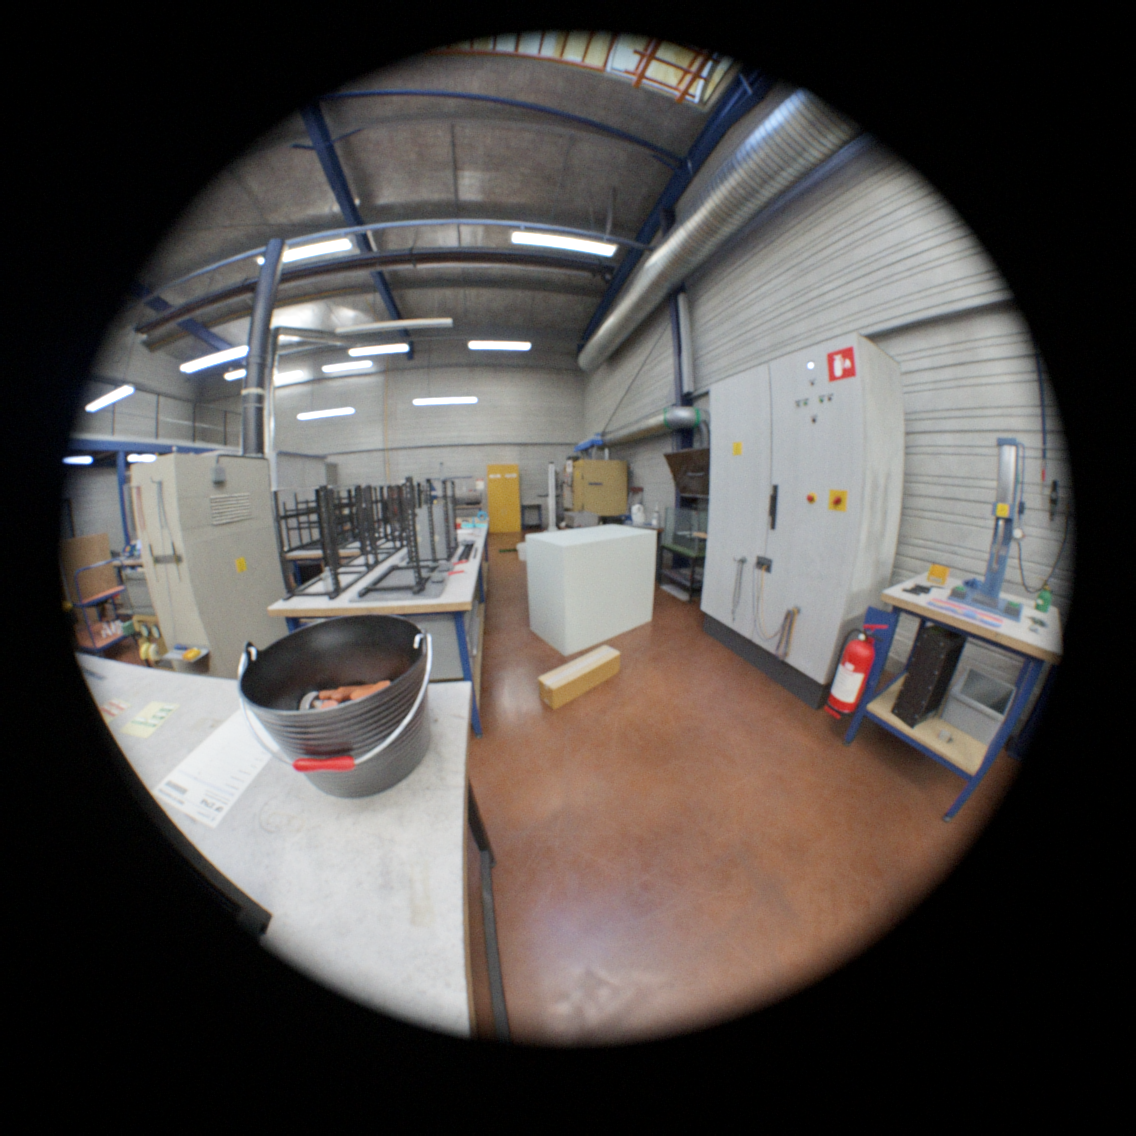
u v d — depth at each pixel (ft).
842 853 1.942
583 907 2.052
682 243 8.308
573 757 4.366
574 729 5.018
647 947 1.547
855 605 4.234
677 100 5.090
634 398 18.622
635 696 5.887
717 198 5.948
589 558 7.542
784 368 4.900
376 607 3.815
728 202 5.842
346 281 15.070
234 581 4.287
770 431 5.546
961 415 3.264
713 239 7.530
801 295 6.423
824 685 4.525
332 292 15.369
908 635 4.733
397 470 26.270
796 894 1.696
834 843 2.117
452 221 9.011
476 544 8.172
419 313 20.894
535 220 12.745
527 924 1.848
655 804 3.387
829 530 4.442
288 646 1.473
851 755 3.363
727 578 7.290
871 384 3.495
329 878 0.680
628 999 1.034
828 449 4.298
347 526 25.158
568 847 2.823
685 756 4.203
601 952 1.542
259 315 6.684
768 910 1.634
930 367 3.665
